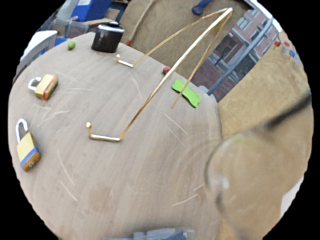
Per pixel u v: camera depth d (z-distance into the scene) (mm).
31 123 100
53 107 138
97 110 182
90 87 198
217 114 381
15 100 74
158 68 357
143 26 859
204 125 304
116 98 215
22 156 59
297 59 69
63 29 831
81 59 224
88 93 189
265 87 220
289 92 132
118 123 189
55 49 193
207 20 695
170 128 239
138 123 209
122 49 332
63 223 61
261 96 228
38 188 66
